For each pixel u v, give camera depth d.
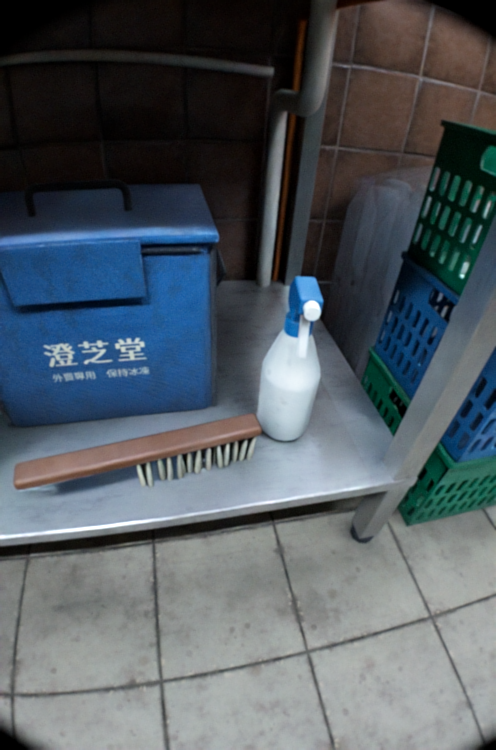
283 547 0.593
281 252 0.863
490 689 0.441
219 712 0.421
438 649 0.486
